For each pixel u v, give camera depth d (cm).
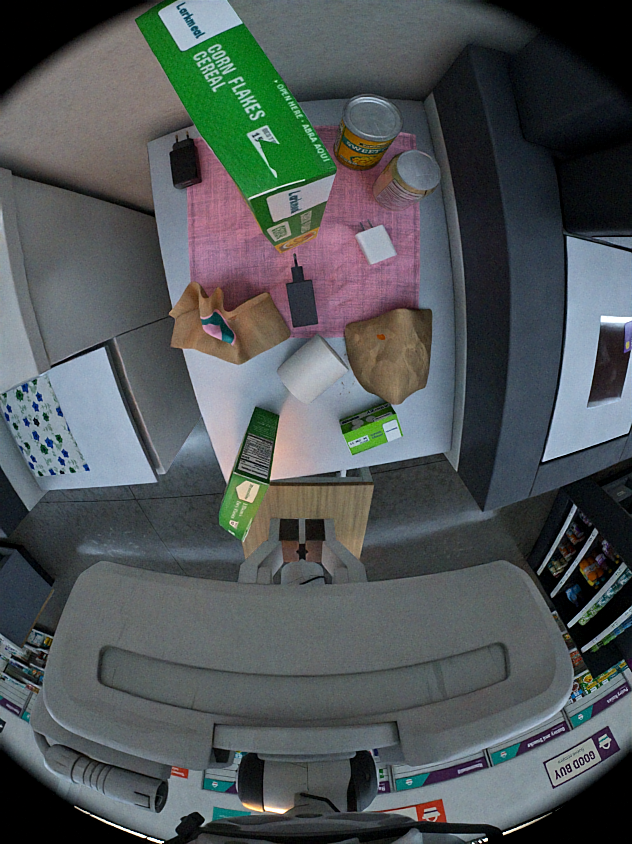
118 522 156.1
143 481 62.3
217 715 5.3
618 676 166.5
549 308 28.5
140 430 60.6
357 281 41.3
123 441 57.2
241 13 10.0
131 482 62.4
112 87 14.4
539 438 37.6
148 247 62.6
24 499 57.0
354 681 6.8
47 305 30.8
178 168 28.7
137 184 43.2
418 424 53.1
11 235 20.4
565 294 28.5
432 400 51.0
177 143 27.1
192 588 9.4
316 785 19.2
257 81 8.9
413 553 175.9
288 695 6.3
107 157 28.4
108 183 37.1
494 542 180.7
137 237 56.6
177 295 40.7
